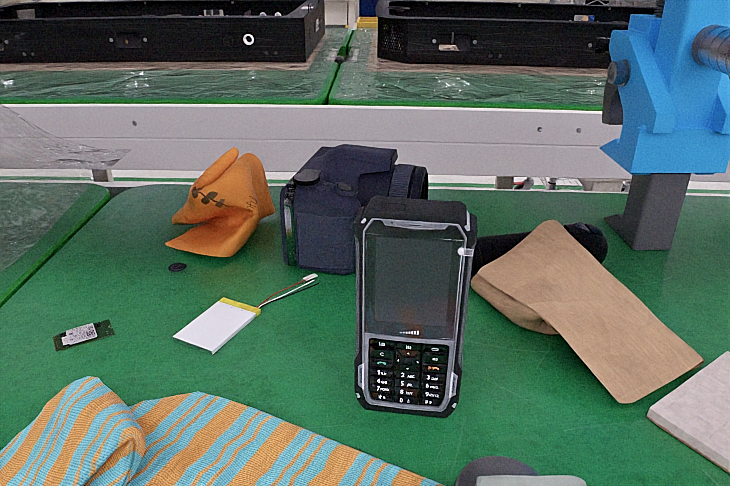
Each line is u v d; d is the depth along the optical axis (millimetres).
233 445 328
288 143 1062
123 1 1674
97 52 1342
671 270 521
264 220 606
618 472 321
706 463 326
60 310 458
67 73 1264
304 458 321
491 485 257
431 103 1037
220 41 1323
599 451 335
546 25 1282
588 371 398
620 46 526
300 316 455
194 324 437
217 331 430
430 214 297
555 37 1293
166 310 460
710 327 443
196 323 438
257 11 1712
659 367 380
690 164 503
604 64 1316
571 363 406
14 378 385
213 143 1066
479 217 616
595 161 1057
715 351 417
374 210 300
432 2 1684
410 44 1313
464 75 1245
